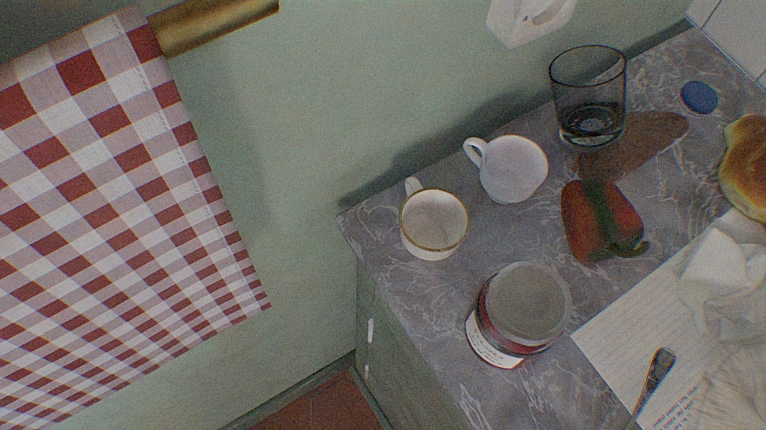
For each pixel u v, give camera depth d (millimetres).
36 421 431
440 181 616
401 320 551
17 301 289
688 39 733
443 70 521
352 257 793
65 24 271
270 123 440
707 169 636
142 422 874
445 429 719
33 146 214
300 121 461
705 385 518
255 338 844
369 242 581
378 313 731
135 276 341
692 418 505
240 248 388
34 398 395
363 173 602
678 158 641
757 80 697
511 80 618
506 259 577
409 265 571
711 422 503
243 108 407
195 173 293
